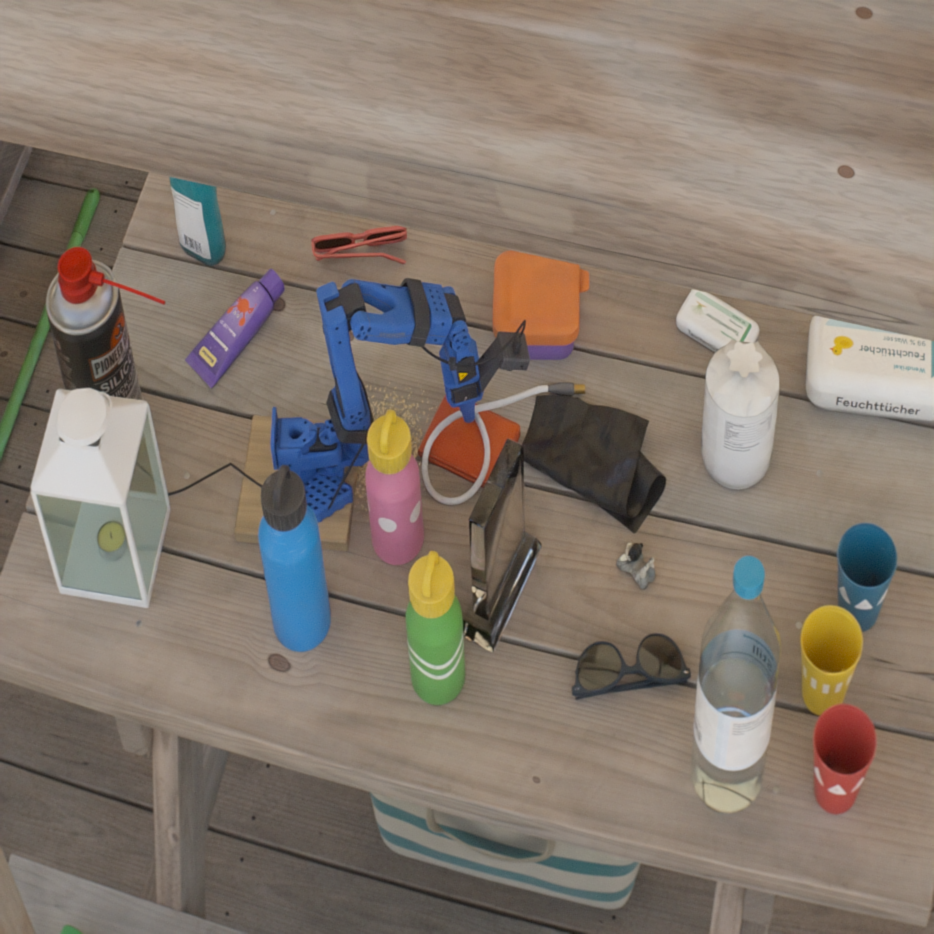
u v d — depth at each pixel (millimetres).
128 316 2572
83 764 3059
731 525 2352
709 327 2491
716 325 2493
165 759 2353
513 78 855
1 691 3137
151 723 2264
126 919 2420
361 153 910
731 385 2298
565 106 857
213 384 2498
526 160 884
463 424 2437
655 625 2280
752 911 2175
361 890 2924
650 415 2448
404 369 2505
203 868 2506
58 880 2452
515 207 904
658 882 2909
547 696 2235
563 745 2199
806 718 2201
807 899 2107
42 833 2991
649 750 2190
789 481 2383
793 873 2094
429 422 2457
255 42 885
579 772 2179
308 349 2529
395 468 2241
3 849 2976
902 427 2418
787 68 814
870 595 2196
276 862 2955
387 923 2892
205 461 2438
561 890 2832
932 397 2381
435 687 2209
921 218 838
